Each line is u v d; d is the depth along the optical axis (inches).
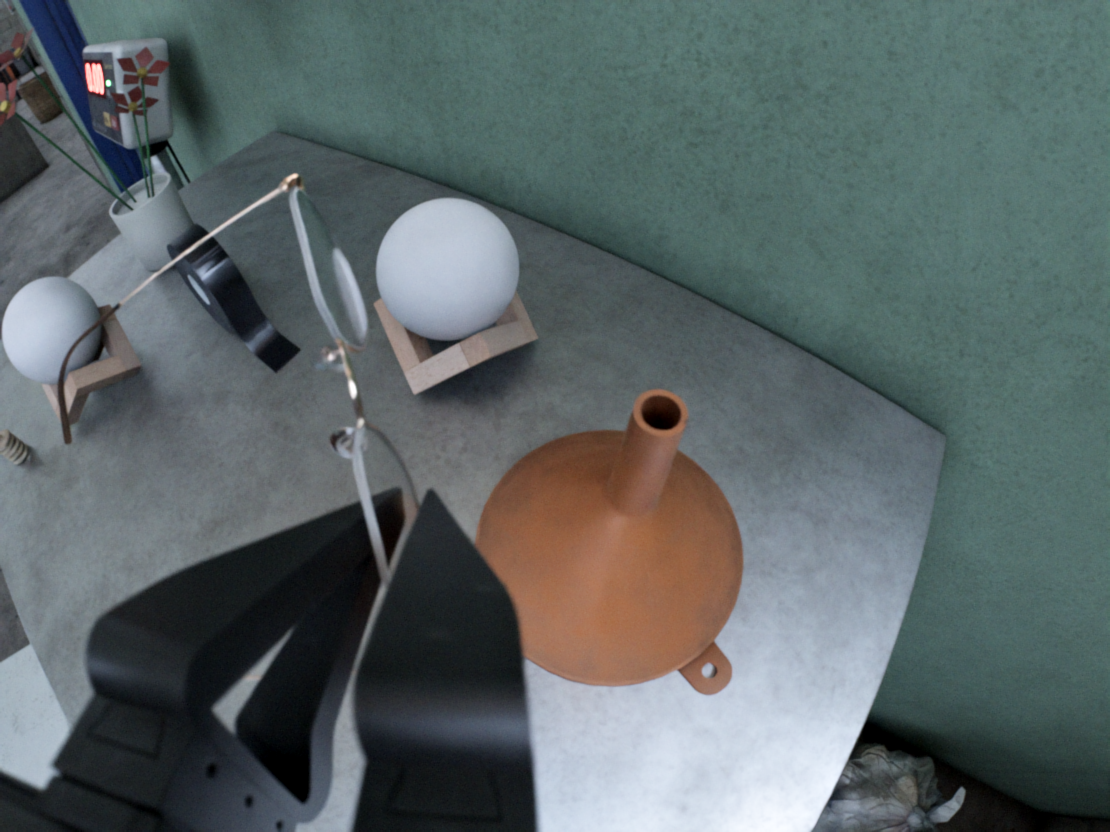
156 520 10.11
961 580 15.12
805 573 9.83
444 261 9.30
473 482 11.01
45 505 10.01
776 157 10.16
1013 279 8.11
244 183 18.42
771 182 10.70
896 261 9.95
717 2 8.18
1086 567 10.59
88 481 10.54
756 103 9.48
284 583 2.75
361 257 15.19
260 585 2.61
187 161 32.92
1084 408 8.36
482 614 2.46
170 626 2.01
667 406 6.08
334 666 3.32
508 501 9.80
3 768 8.13
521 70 12.27
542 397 12.27
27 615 8.25
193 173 33.91
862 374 12.77
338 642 3.45
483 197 17.14
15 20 206.36
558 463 9.60
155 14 19.64
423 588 2.74
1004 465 11.09
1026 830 23.58
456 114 14.82
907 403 12.31
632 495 6.90
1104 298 6.72
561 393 12.34
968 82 6.28
